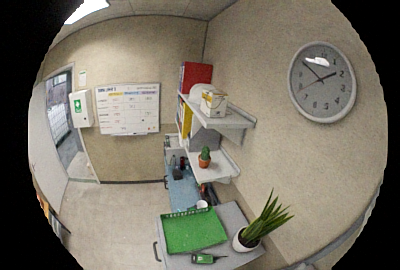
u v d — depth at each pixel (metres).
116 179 1.840
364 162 0.163
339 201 0.235
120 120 1.462
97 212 1.247
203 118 0.653
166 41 1.231
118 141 1.584
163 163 2.028
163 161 2.010
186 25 1.198
